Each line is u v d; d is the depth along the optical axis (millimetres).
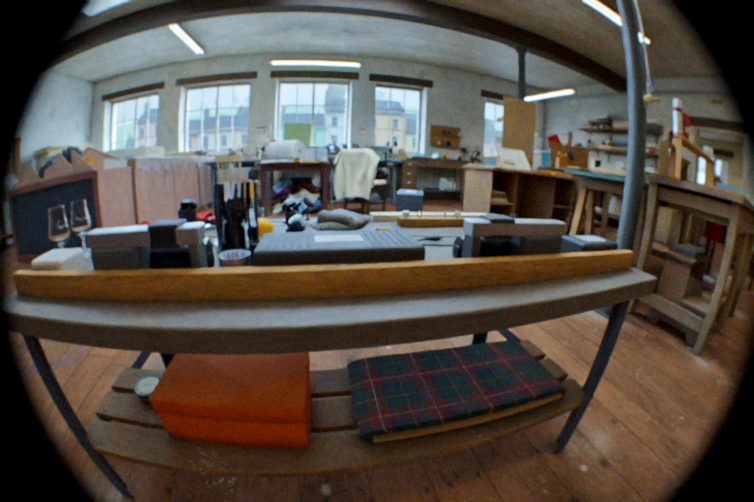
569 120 5942
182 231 343
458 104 6198
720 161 4208
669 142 1114
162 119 4834
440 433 551
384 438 509
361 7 2975
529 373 662
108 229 325
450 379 654
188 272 341
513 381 636
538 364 705
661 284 1275
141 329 275
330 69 5407
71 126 3592
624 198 1316
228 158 3949
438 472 650
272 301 371
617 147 4514
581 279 477
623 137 4546
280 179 4416
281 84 5412
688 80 2718
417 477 636
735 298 1159
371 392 616
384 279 401
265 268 371
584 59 3806
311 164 3887
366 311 360
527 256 465
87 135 4241
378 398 596
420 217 851
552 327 1374
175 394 446
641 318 1387
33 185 1528
